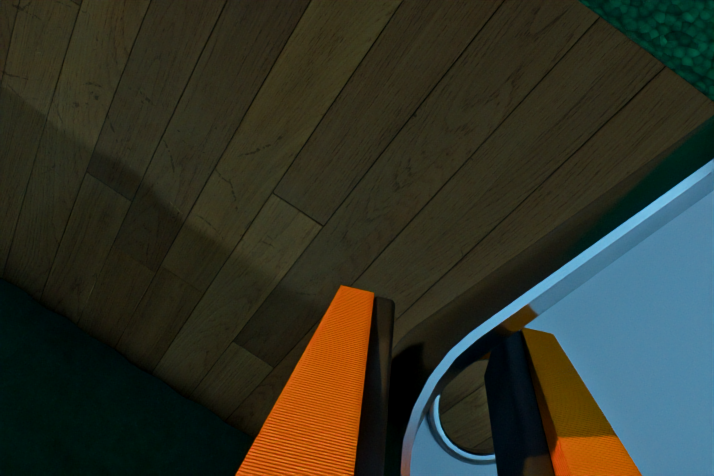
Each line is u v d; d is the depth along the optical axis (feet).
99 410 5.543
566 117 3.436
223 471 5.669
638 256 0.305
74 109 4.456
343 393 0.206
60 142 4.679
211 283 5.048
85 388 5.535
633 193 0.258
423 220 4.101
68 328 5.666
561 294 0.209
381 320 0.261
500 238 3.999
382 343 0.247
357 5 3.434
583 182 3.617
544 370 0.247
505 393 0.244
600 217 0.257
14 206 5.261
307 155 4.089
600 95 3.313
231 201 4.496
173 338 5.600
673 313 0.307
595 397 0.305
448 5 3.291
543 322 0.302
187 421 5.723
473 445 5.197
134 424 5.569
